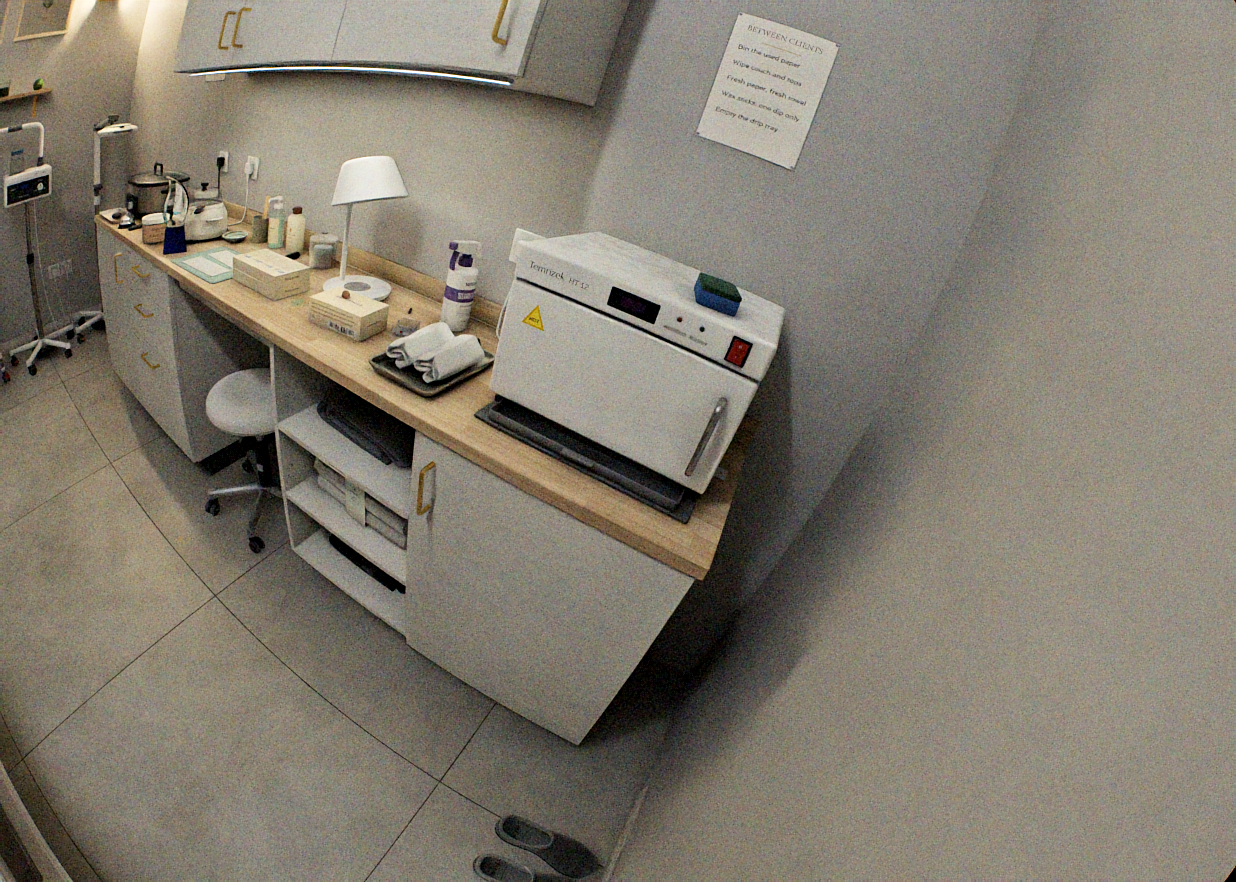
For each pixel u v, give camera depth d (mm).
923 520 574
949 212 762
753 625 1142
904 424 793
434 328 1000
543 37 660
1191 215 178
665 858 705
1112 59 268
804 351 1002
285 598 1316
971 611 379
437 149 1111
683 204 969
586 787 1144
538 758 1184
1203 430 161
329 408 1155
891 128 740
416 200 1196
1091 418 300
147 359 1357
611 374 798
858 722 467
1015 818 183
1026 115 550
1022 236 524
